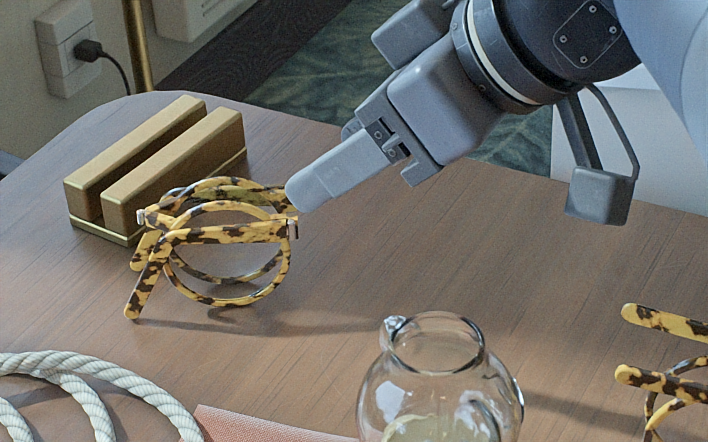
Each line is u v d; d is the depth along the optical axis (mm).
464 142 646
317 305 839
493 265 863
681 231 883
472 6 651
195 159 924
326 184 716
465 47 655
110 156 915
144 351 812
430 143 655
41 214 928
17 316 843
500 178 939
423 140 657
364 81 2516
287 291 851
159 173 898
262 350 808
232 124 948
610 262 861
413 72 643
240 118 954
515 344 803
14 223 921
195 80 2322
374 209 917
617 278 848
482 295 840
